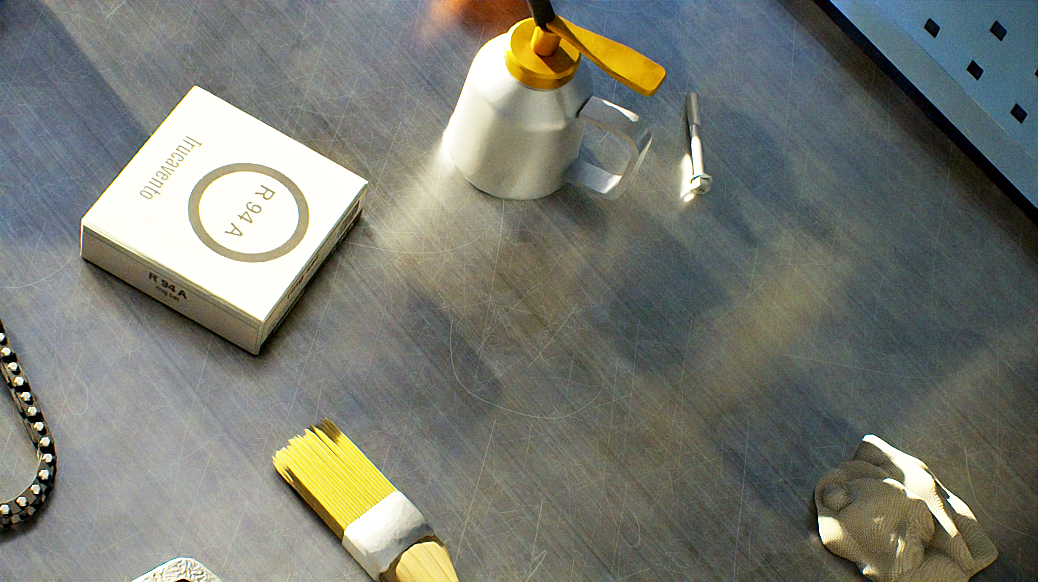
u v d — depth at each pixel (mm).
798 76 1377
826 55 1392
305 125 1281
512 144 1239
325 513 1136
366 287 1229
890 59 1371
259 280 1175
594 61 1194
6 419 1141
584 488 1187
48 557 1104
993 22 1284
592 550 1167
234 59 1297
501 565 1152
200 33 1302
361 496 1139
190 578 1057
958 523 1204
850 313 1285
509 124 1228
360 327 1214
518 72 1214
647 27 1374
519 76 1216
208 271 1172
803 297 1285
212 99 1234
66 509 1120
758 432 1228
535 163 1253
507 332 1231
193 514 1133
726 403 1234
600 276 1264
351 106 1295
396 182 1272
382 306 1224
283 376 1187
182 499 1136
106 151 1244
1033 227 1349
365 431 1179
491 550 1155
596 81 1343
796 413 1240
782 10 1405
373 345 1209
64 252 1202
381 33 1330
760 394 1242
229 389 1176
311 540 1138
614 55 1196
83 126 1250
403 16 1340
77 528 1116
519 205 1280
